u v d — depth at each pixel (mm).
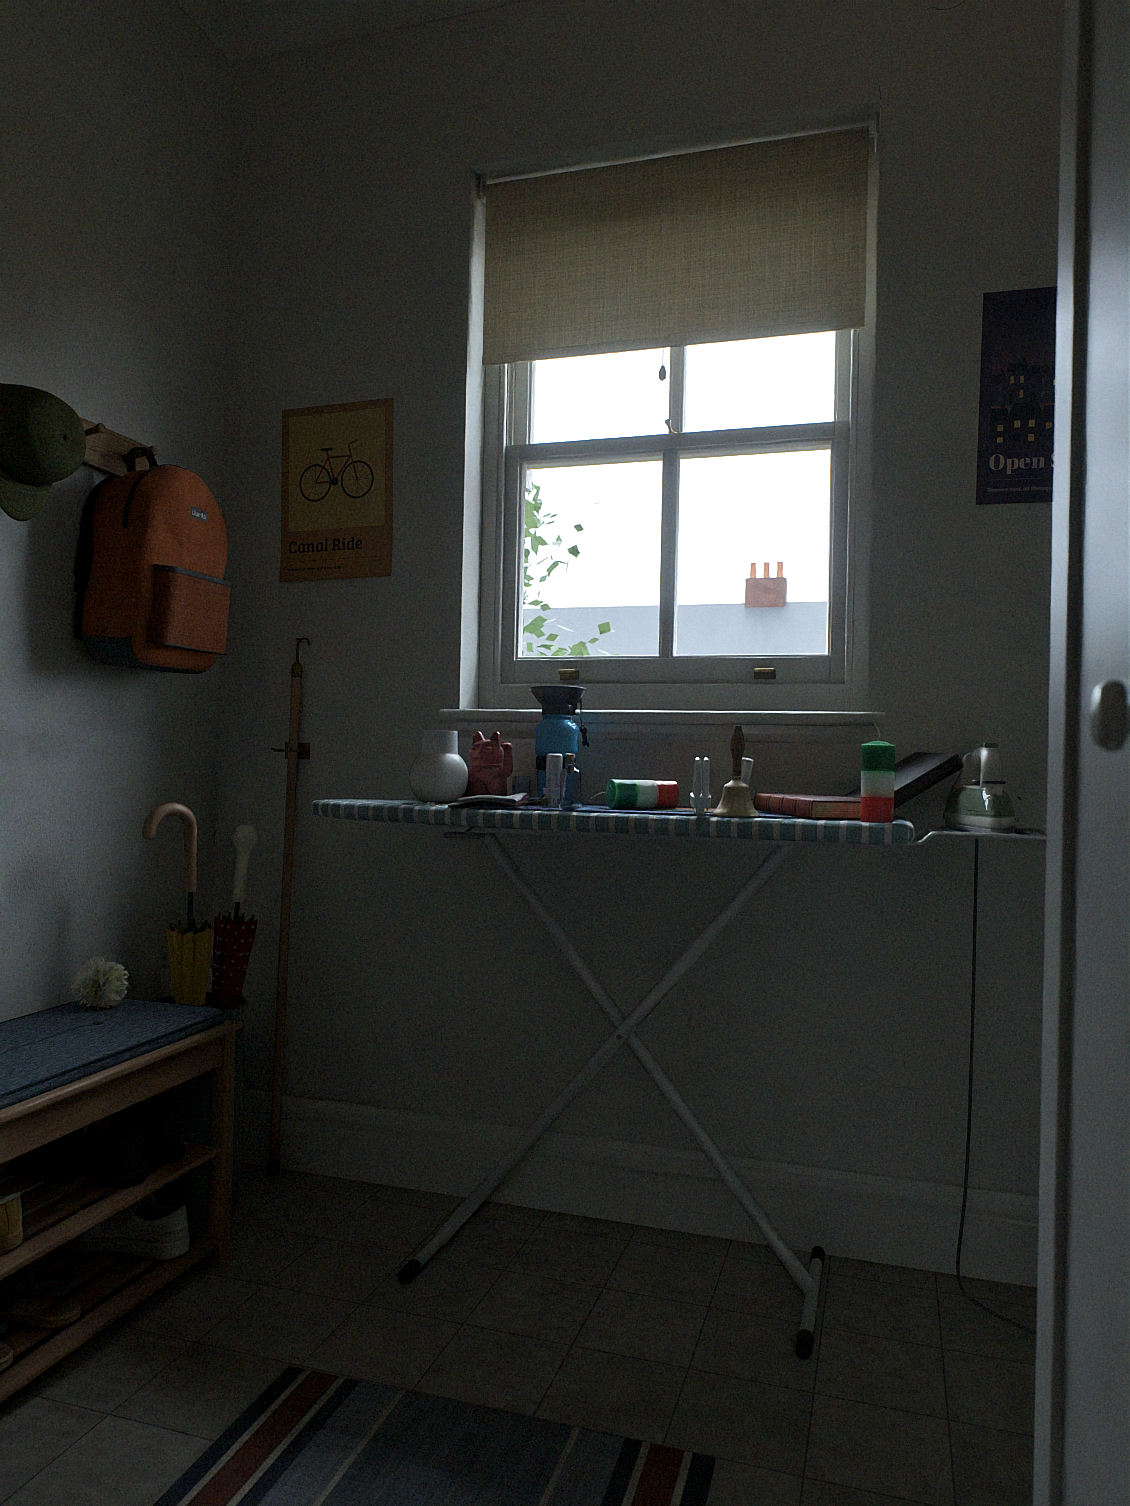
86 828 2137
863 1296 1922
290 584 2487
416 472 2391
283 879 2433
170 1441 1477
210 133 2476
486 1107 2326
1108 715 471
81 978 1953
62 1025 1843
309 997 2462
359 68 2444
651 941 2217
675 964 1940
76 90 2073
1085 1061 701
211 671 2519
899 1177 2060
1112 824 632
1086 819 716
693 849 2192
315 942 2458
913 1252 2033
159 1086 1800
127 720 2246
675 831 1786
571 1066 2267
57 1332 1747
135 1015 1918
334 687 2449
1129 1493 555
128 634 2029
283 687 2490
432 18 2382
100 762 2172
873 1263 2050
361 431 2431
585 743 2132
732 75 2182
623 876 2236
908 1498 1394
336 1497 1368
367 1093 2414
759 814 1876
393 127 2416
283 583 2493
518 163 2343
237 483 2534
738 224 2215
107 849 2196
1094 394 718
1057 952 775
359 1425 1515
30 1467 1418
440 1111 2359
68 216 2059
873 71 2097
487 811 1895
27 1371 1546
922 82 2069
